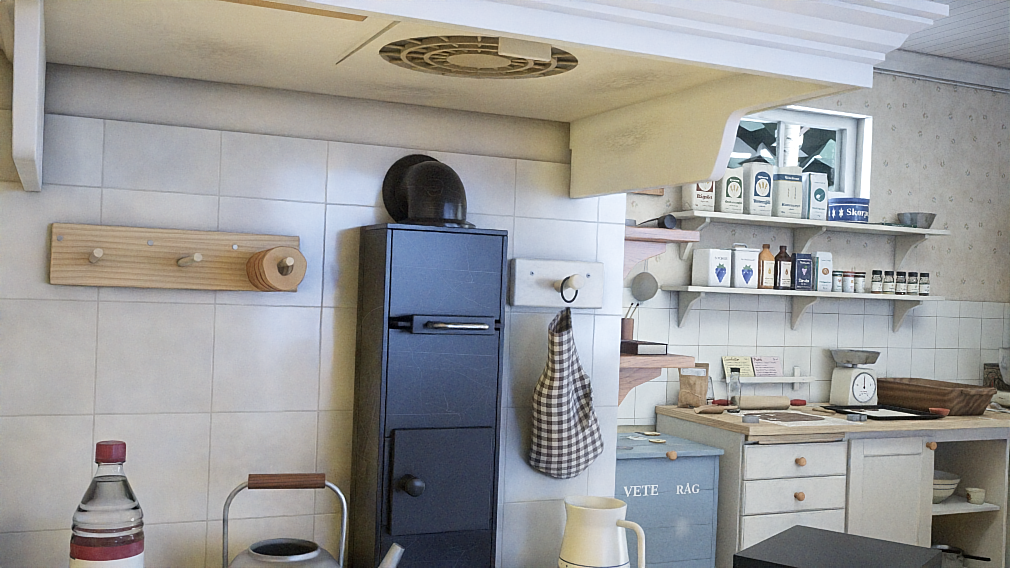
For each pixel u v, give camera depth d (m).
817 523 3.782
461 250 1.390
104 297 1.325
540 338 1.591
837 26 1.001
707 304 4.258
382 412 1.348
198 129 1.369
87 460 1.320
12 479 1.284
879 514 3.918
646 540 3.583
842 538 2.776
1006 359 4.572
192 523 1.377
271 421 1.419
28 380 1.289
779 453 3.701
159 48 1.194
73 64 1.306
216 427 1.387
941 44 4.489
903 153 4.708
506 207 1.562
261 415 1.413
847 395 4.353
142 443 1.348
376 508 1.348
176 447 1.366
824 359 4.527
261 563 1.232
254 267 1.305
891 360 4.693
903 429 3.898
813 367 4.502
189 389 1.372
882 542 2.748
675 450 3.628
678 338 4.201
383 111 1.485
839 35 1.007
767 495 3.682
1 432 1.278
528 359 1.583
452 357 1.388
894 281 4.701
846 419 3.898
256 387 1.409
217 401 1.387
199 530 1.381
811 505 3.768
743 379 4.278
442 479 1.373
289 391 1.428
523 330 1.578
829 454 3.799
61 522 1.309
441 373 1.382
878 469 3.911
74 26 1.102
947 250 4.837
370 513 1.370
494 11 0.871
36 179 1.113
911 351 4.744
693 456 3.659
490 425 1.414
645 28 0.934
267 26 1.069
